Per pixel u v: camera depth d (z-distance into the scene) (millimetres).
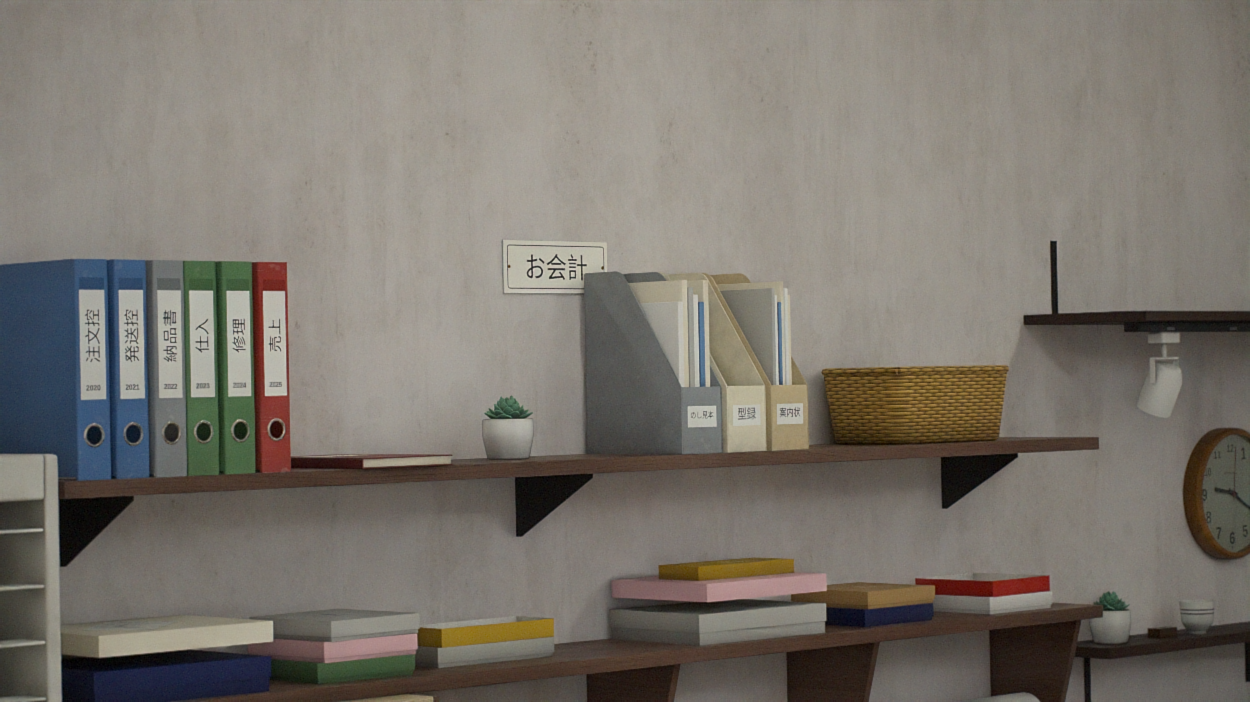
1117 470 6241
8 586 4019
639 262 5308
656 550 5322
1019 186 6040
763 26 5538
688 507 5379
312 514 4799
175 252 4628
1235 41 6561
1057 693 5822
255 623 4422
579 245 5204
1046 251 6095
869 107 5735
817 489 5613
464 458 5020
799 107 5601
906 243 5800
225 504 4682
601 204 5248
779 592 5189
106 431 4237
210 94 4679
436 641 4760
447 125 5010
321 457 4621
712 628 5078
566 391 5182
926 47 5853
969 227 5931
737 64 5489
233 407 4389
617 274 5134
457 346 5014
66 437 4226
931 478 5836
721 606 5239
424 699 4535
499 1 5095
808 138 5616
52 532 4050
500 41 5094
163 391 4305
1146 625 6298
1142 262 6315
